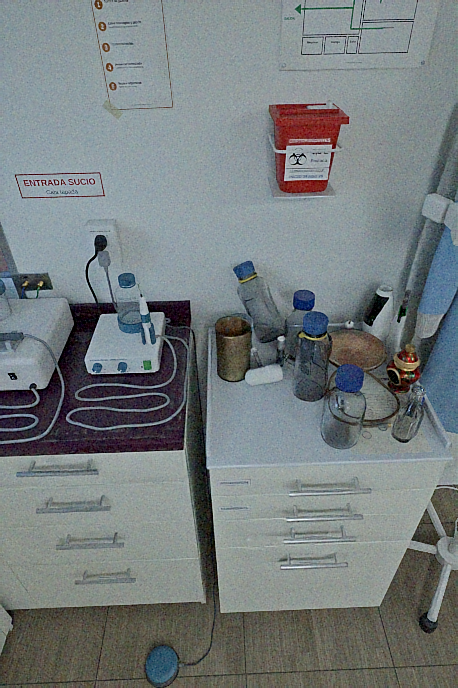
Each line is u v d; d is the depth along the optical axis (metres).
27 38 0.843
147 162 0.992
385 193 1.054
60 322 1.069
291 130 0.835
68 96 0.905
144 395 0.975
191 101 0.919
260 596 1.286
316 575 1.212
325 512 1.012
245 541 1.083
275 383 1.074
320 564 1.104
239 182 1.026
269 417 0.988
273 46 0.864
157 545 1.180
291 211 1.074
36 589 1.320
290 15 0.829
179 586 1.340
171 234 1.101
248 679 1.301
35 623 1.427
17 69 0.873
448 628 1.398
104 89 0.900
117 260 1.093
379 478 0.935
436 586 1.429
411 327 1.309
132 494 1.028
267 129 0.957
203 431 1.570
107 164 0.991
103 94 0.905
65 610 1.456
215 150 0.980
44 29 0.835
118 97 0.909
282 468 0.902
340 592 1.287
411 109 0.942
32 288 1.178
